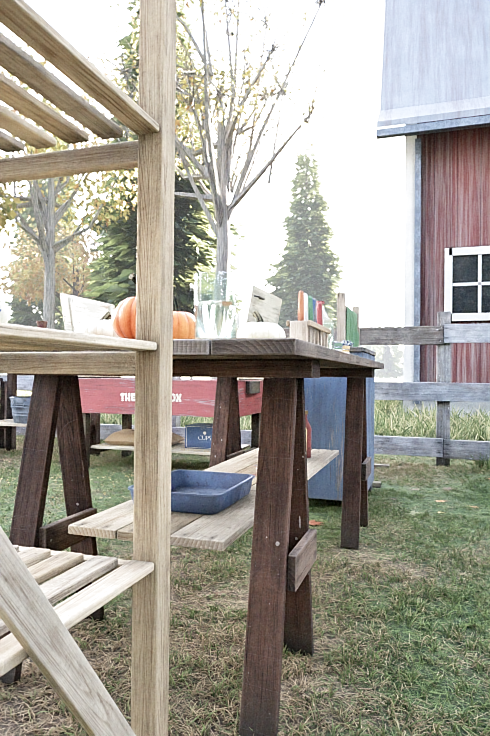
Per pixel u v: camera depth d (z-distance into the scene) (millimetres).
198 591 1762
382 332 4424
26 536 1290
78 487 1478
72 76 637
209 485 1643
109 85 661
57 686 552
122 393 3910
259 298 3761
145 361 785
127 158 809
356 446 2300
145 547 781
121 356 807
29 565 783
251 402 4000
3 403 5077
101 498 3072
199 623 1532
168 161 797
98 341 642
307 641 1354
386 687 1226
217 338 998
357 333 4162
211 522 1276
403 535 2380
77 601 639
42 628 526
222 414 2509
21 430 5483
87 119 744
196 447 3991
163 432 788
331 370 2391
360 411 2326
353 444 2306
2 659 508
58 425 1460
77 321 4201
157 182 783
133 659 784
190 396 3750
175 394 3785
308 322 1567
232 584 1827
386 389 4409
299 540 1309
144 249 788
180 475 1671
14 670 1226
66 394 1433
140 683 780
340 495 2814
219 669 1290
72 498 1491
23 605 501
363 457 2479
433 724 1094
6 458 4443
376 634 1463
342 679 1249
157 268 781
